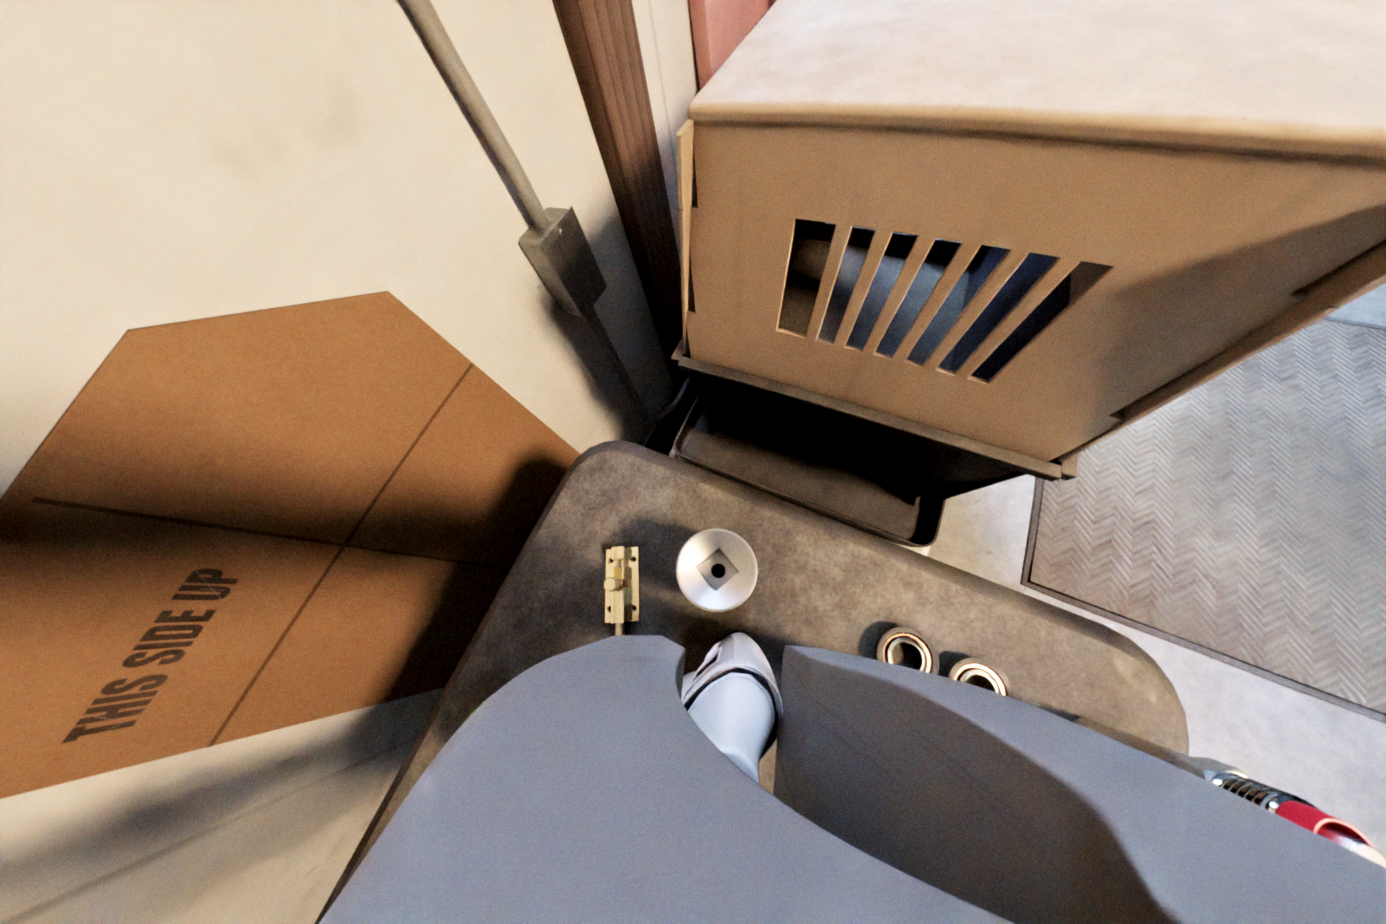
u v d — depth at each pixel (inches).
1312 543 24.46
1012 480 31.25
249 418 8.70
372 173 9.47
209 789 10.84
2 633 6.21
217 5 6.20
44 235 5.54
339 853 17.18
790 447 18.27
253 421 8.79
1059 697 5.90
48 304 5.80
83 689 7.37
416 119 9.87
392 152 9.69
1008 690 5.89
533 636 8.17
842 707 2.18
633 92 15.47
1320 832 3.02
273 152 7.65
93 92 5.46
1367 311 30.33
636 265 23.29
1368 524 24.11
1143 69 4.32
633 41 14.28
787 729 3.01
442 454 14.38
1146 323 5.78
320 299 9.52
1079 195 4.88
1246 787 3.55
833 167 6.08
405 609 15.06
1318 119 3.46
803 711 2.63
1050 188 4.97
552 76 13.05
